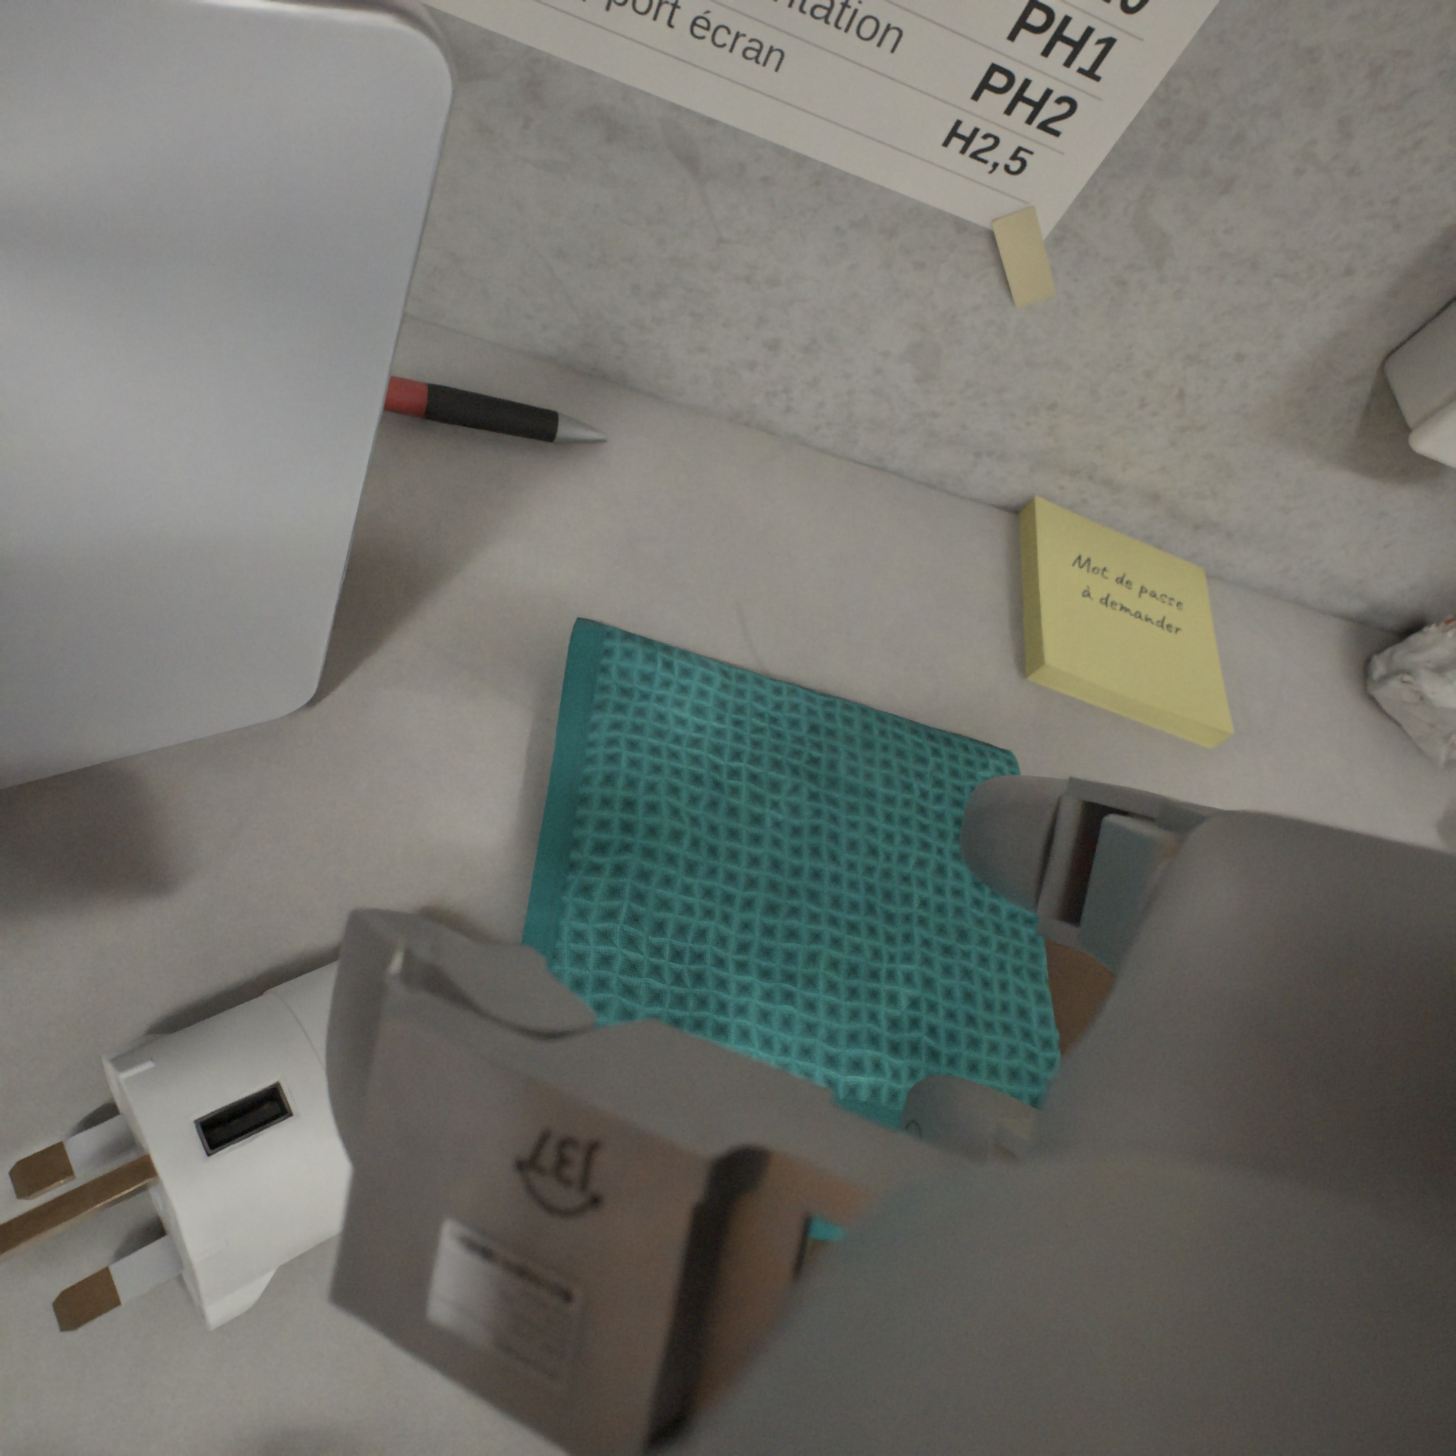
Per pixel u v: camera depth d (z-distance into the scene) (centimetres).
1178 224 32.0
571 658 29.1
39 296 13.7
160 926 23.0
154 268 14.2
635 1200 8.4
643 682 29.3
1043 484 40.9
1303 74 28.5
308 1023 19.3
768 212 31.6
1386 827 41.6
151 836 23.7
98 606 19.4
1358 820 41.1
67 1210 16.9
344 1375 20.6
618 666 29.2
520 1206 8.9
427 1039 9.4
